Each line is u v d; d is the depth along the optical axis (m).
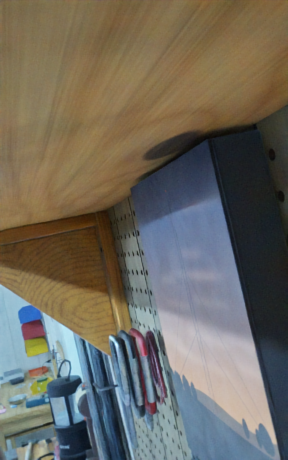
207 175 0.311
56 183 0.392
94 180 0.422
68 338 2.496
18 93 0.166
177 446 0.677
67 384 1.403
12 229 0.765
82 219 0.792
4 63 0.139
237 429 0.353
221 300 0.332
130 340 0.607
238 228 0.302
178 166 0.356
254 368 0.305
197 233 0.348
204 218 0.330
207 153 0.305
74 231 0.817
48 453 2.762
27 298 0.791
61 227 0.783
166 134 0.290
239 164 0.305
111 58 0.153
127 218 0.691
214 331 0.356
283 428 0.299
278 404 0.299
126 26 0.132
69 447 1.396
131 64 0.162
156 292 0.481
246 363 0.315
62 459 1.407
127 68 0.165
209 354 0.376
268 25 0.153
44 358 5.133
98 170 0.372
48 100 0.181
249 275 0.301
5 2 0.107
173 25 0.138
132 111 0.221
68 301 0.806
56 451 1.538
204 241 0.339
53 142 0.249
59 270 0.806
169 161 0.404
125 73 0.169
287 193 0.301
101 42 0.139
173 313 0.442
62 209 0.630
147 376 0.610
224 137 0.304
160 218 0.420
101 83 0.174
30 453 2.799
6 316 5.073
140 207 0.472
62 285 0.805
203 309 0.368
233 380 0.341
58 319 0.800
